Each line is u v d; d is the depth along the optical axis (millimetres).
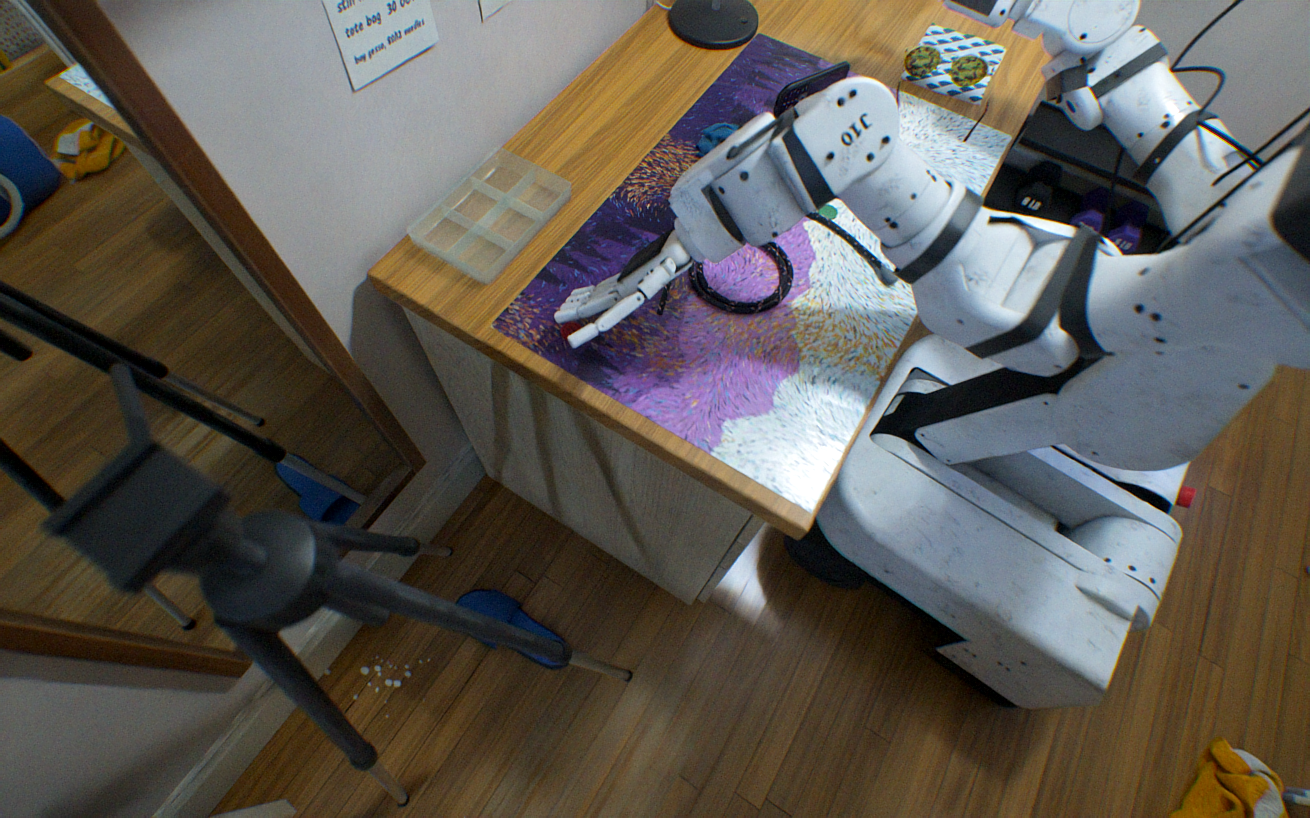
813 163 527
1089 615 980
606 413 696
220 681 987
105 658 718
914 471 1080
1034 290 587
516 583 1348
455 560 1366
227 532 353
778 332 749
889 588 1147
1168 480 1088
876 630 1328
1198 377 649
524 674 1268
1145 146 765
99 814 896
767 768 1207
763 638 1314
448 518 1405
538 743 1214
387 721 1222
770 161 548
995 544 1026
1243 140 1536
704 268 789
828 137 525
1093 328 552
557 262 786
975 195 581
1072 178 1804
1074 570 1011
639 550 1200
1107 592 975
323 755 1193
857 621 1335
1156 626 1350
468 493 1432
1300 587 1399
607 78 948
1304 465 1535
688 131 901
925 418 1073
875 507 1048
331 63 614
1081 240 577
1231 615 1366
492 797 1171
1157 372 672
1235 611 1370
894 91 955
